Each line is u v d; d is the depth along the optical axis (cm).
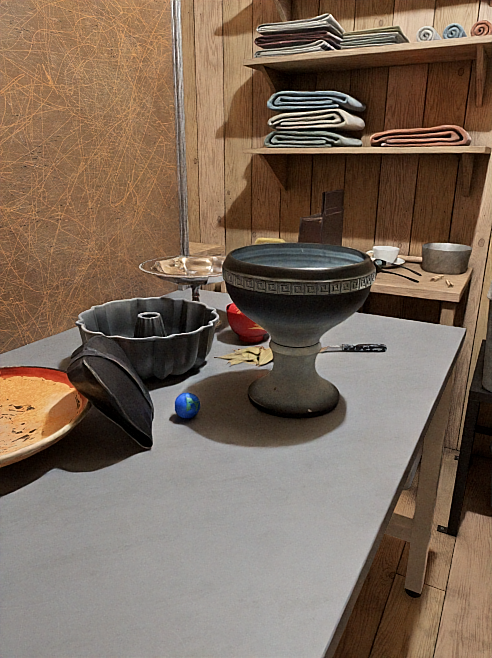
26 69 97.0
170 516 55.7
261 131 211.5
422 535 133.0
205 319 100.4
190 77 219.9
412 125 183.8
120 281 129.3
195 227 240.9
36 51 98.3
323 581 47.1
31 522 54.8
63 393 77.1
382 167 192.8
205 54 213.6
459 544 159.3
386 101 186.7
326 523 54.6
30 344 107.3
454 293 151.6
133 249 131.7
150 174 132.9
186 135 229.0
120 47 116.9
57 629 42.3
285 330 72.5
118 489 60.2
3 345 102.3
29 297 105.9
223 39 208.1
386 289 161.1
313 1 187.6
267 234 223.9
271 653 40.3
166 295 145.9
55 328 113.3
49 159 104.8
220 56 210.7
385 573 148.1
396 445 69.5
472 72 170.4
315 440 70.8
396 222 196.2
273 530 53.6
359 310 208.4
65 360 98.8
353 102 172.0
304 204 211.8
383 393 85.0
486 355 144.2
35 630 42.2
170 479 62.1
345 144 175.8
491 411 199.6
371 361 98.4
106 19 112.0
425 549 133.7
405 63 175.6
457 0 166.7
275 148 182.9
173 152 139.7
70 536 52.7
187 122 226.8
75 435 72.0
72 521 54.9
